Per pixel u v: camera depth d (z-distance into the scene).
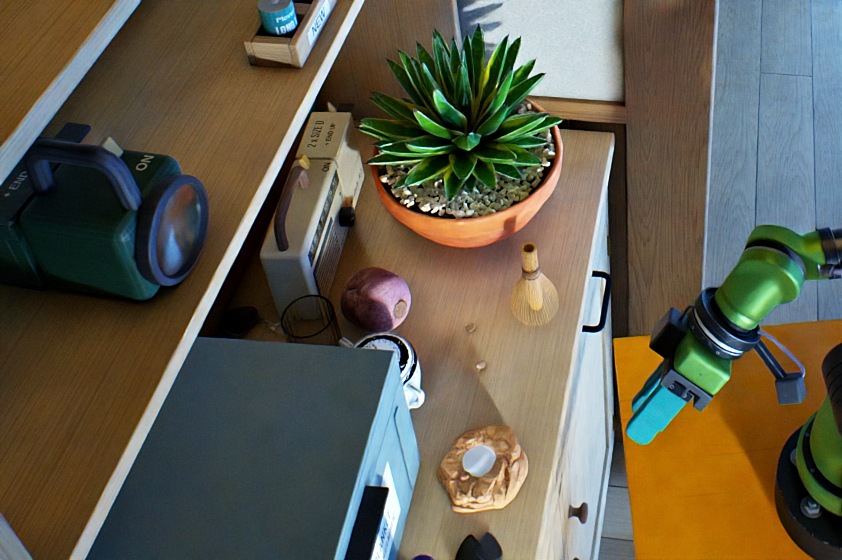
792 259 1.000
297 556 1.017
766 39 3.404
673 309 1.070
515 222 1.484
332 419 1.127
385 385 1.159
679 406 1.057
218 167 1.021
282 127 1.061
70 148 0.840
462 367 1.426
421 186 1.506
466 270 1.550
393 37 1.674
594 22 1.673
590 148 1.734
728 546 1.264
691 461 1.347
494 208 1.470
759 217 2.839
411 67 1.499
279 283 1.442
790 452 1.303
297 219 1.455
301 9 1.155
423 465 1.321
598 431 2.027
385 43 1.684
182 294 0.907
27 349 0.868
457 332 1.469
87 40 0.719
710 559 1.253
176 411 1.138
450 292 1.521
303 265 1.419
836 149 3.025
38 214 0.861
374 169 1.525
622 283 2.034
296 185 1.444
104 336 0.876
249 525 1.041
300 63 1.124
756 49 3.368
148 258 0.860
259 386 1.159
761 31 3.458
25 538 0.749
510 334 1.464
